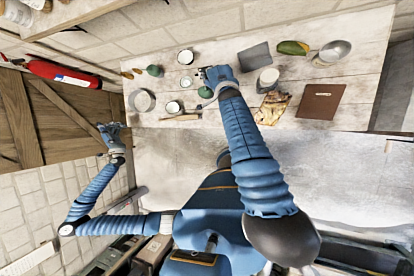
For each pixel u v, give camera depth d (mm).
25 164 1120
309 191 1433
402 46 513
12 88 1036
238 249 451
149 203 2298
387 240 1280
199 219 586
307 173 1408
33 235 1232
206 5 479
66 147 1376
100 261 1638
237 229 497
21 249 1170
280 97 506
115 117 1831
